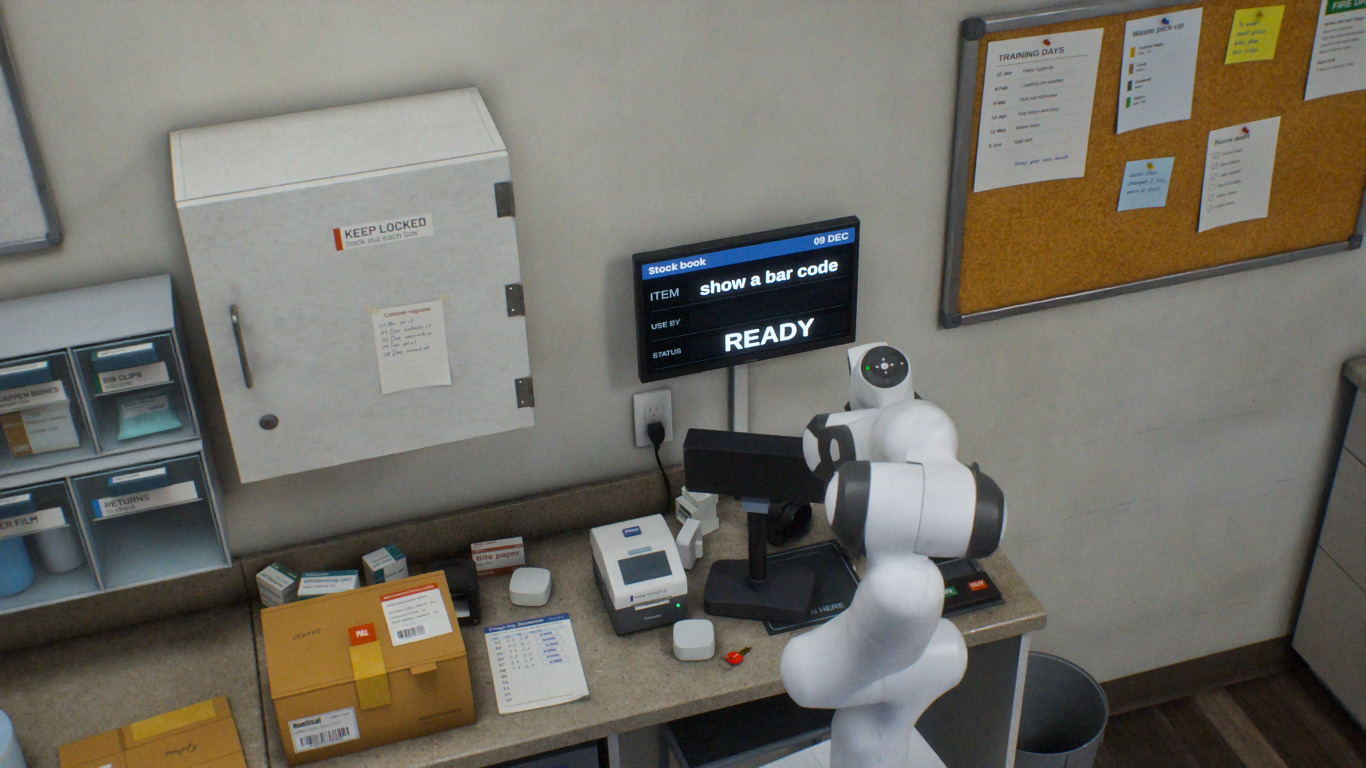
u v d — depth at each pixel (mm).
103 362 2321
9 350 2307
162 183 2399
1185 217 3012
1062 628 3574
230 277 2242
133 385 2382
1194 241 3051
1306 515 3613
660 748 3250
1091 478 3340
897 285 2915
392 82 2421
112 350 2334
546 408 2831
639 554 2724
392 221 2269
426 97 2433
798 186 2737
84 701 2646
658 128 2597
